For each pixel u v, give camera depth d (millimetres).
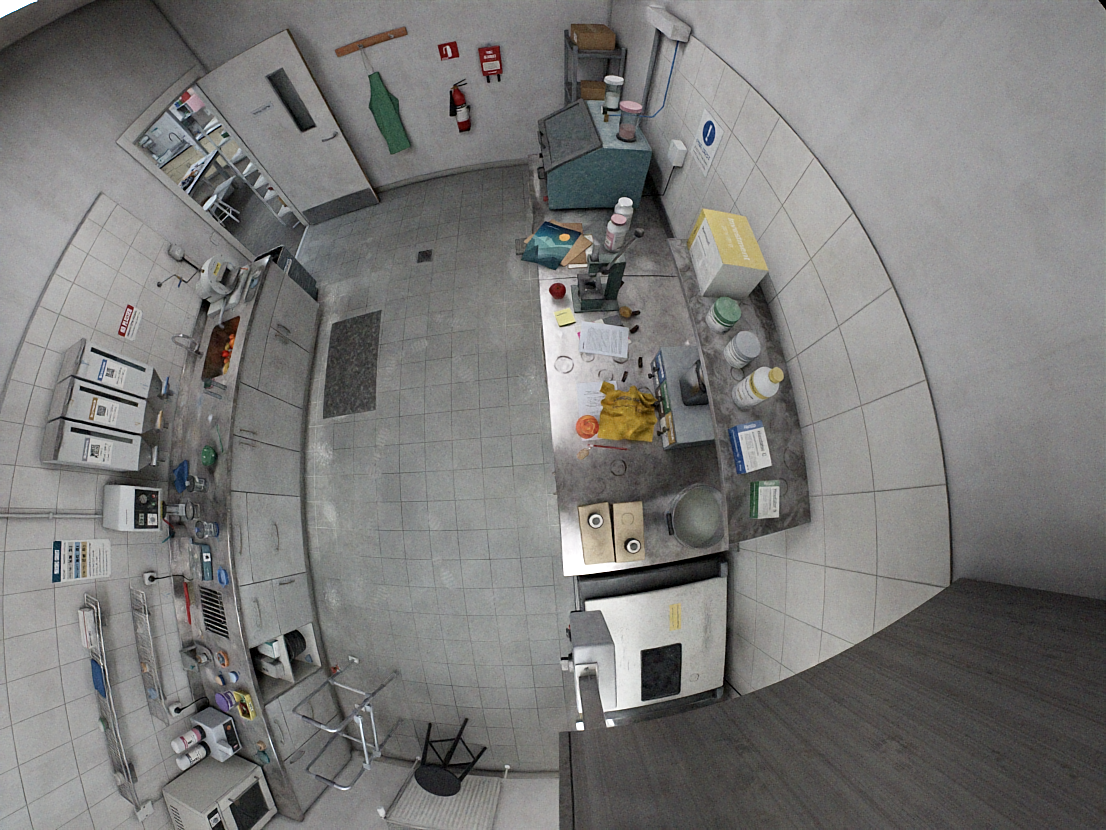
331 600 2065
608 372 1452
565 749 242
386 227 2754
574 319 1495
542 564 2125
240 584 1319
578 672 481
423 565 2131
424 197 2823
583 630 570
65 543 553
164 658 894
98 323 768
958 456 308
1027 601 141
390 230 2741
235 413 1491
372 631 2019
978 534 255
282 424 1992
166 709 765
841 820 79
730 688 1099
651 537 1308
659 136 1337
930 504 362
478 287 2548
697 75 795
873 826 65
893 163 309
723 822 114
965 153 179
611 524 1324
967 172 188
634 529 1256
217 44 795
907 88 210
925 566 353
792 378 840
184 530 1276
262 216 3021
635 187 1478
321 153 1996
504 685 1935
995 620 154
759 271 749
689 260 936
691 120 986
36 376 479
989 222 185
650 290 1535
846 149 400
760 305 902
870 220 420
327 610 2046
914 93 204
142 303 1039
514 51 1592
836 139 413
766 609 950
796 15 313
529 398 2351
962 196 211
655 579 1252
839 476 652
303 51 1133
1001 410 225
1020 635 115
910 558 395
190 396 1493
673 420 1230
